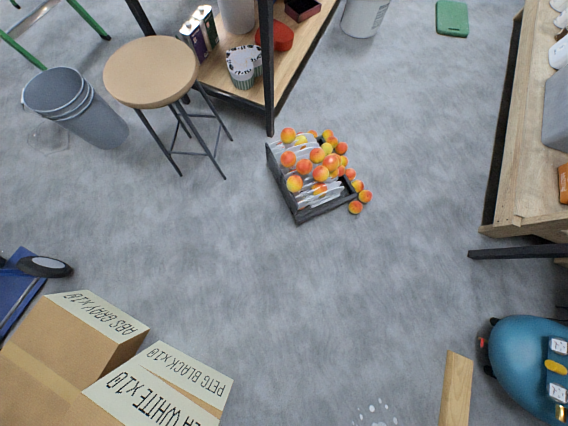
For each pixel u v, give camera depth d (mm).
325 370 930
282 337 971
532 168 990
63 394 740
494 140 1293
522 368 752
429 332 973
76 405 562
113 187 1215
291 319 994
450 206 1163
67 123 1035
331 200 1097
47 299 837
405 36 1584
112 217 1158
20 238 1126
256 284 1044
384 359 941
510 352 783
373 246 1098
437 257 1078
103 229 1137
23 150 1297
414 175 1223
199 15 1090
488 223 1131
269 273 1060
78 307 877
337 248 1096
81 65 1517
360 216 1149
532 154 1013
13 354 779
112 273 1066
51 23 1662
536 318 827
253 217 1152
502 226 964
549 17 1317
